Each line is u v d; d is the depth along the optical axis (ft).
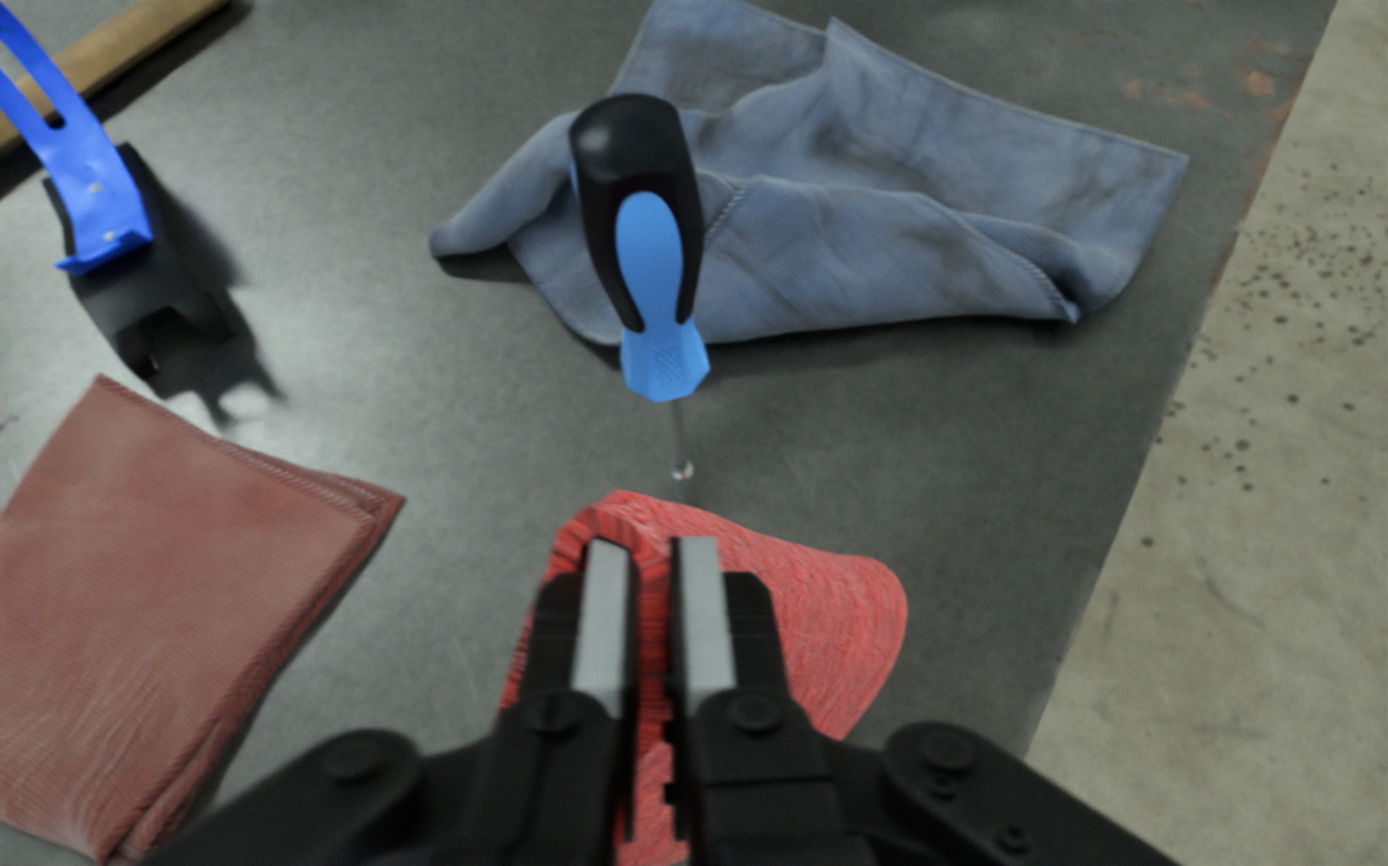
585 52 1.914
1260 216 5.114
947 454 1.439
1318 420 4.517
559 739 0.311
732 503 1.421
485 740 0.335
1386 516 4.271
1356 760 3.797
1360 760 3.796
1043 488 1.403
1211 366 4.691
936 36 1.876
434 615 1.365
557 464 1.470
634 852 0.762
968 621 1.315
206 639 1.347
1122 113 1.750
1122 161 1.685
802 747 0.311
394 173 1.785
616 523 0.431
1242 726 3.882
